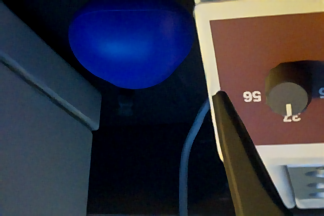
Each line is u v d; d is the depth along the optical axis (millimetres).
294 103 250
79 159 392
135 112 513
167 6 287
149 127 544
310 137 277
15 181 307
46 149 345
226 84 269
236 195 101
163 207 515
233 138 109
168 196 517
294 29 246
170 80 433
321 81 258
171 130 537
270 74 256
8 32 307
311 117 270
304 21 243
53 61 360
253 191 99
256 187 100
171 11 287
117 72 297
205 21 253
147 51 287
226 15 250
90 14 288
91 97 418
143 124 548
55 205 352
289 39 250
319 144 278
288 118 273
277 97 250
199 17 253
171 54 292
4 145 298
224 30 254
